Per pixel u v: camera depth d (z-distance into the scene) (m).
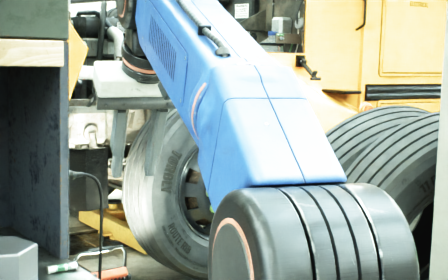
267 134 0.528
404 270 0.460
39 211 1.388
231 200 0.481
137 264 4.203
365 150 2.708
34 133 1.389
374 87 4.292
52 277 1.213
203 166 0.598
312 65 4.264
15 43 1.198
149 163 1.029
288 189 0.485
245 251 0.454
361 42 4.231
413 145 2.597
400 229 0.470
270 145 0.520
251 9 4.669
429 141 2.585
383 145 2.670
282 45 4.347
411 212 2.601
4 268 1.046
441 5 4.577
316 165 0.516
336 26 4.241
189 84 0.643
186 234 3.761
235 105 0.544
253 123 0.534
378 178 2.575
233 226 0.474
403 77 4.459
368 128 2.870
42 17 1.222
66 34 1.250
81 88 4.314
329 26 4.245
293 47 4.439
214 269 0.508
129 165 3.720
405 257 0.463
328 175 0.512
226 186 0.546
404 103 4.486
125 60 0.919
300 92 0.576
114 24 4.434
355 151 2.786
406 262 0.462
